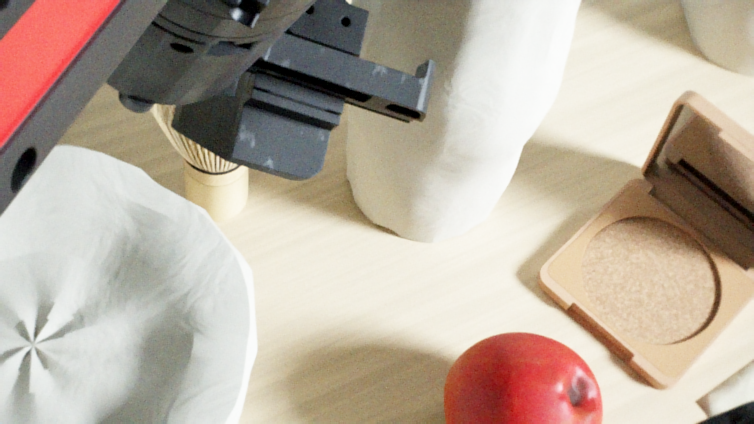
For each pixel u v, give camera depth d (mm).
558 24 433
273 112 384
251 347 452
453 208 531
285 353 527
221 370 444
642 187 577
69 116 159
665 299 551
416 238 556
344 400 519
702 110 516
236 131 380
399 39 441
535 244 564
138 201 477
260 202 562
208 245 468
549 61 450
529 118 475
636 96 610
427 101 383
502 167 513
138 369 455
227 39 291
